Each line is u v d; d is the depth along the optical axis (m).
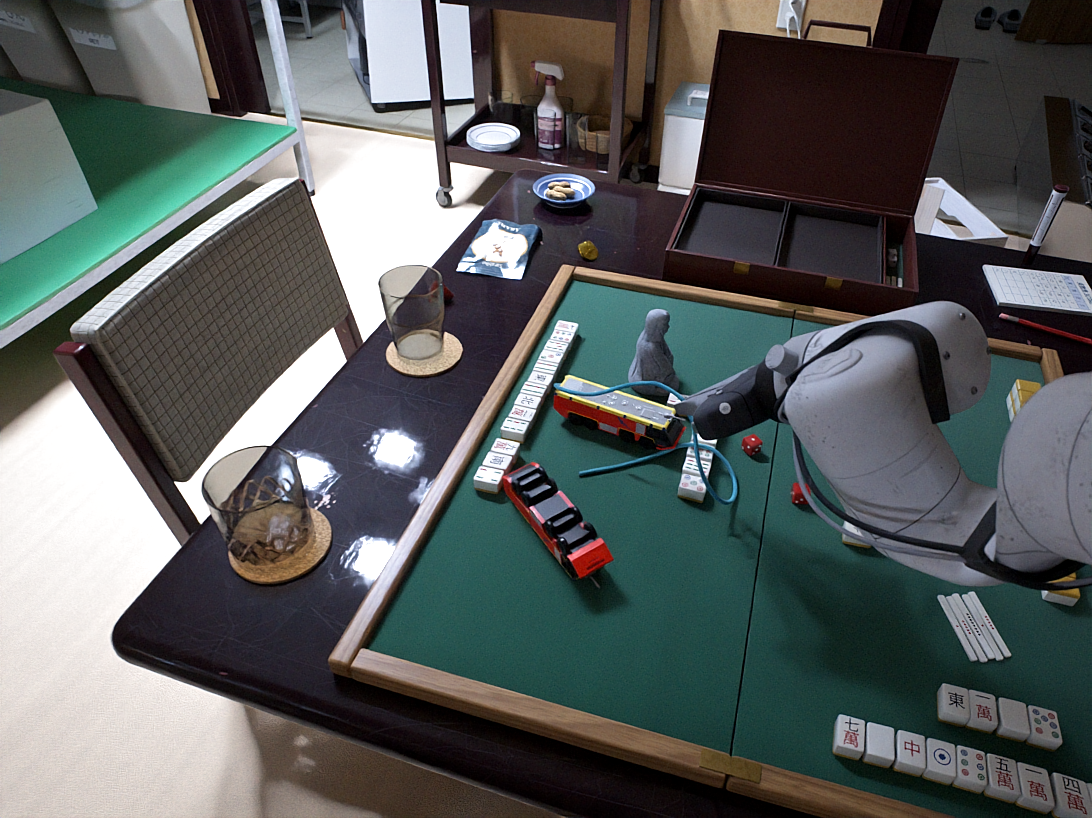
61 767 1.142
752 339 0.964
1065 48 3.822
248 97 2.953
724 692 0.611
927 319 0.488
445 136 2.288
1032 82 3.469
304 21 3.640
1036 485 0.325
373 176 2.606
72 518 1.488
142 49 2.526
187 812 1.096
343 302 1.243
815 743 0.582
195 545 0.721
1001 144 2.941
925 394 0.467
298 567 0.701
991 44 3.881
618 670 0.623
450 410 0.869
